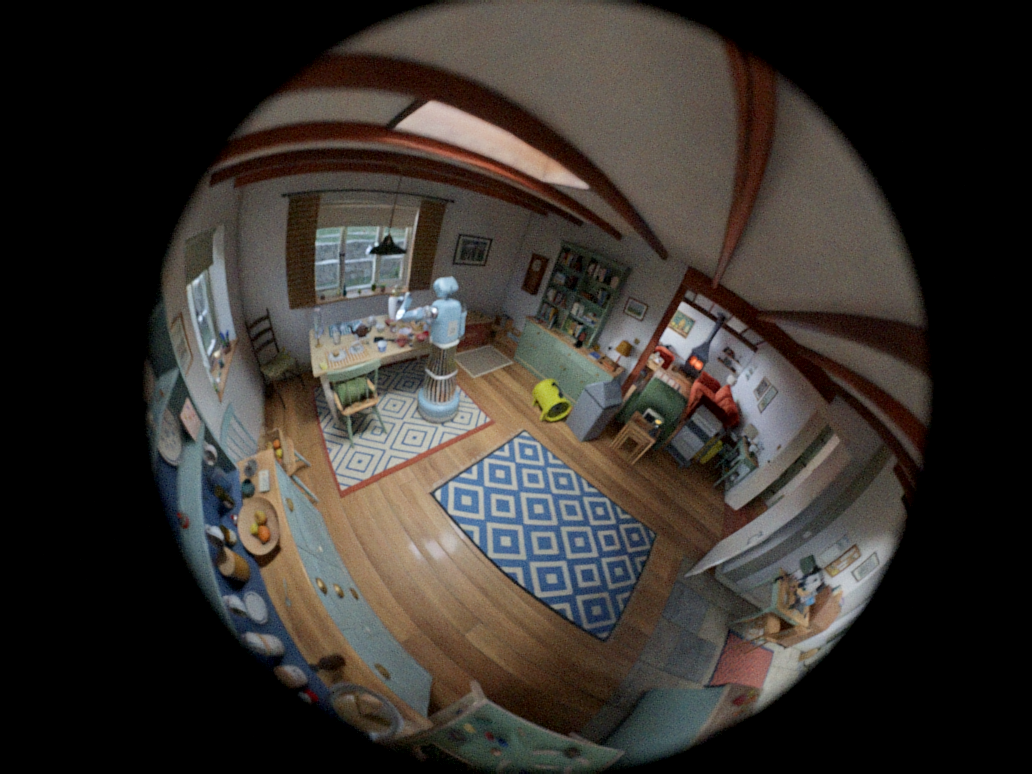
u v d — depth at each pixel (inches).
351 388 65.58
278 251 44.53
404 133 22.36
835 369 32.07
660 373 233.74
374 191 60.28
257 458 24.01
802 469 91.28
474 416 105.02
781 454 80.30
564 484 91.18
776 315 49.47
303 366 80.65
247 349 46.35
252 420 42.38
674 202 30.89
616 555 70.19
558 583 57.80
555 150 23.57
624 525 81.91
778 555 43.69
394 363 113.12
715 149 10.53
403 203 76.44
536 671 31.78
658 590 59.57
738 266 42.64
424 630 34.50
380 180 60.75
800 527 38.44
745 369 217.00
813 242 10.83
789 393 98.97
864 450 21.90
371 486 62.35
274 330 59.76
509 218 124.88
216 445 13.27
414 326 92.31
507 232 131.60
